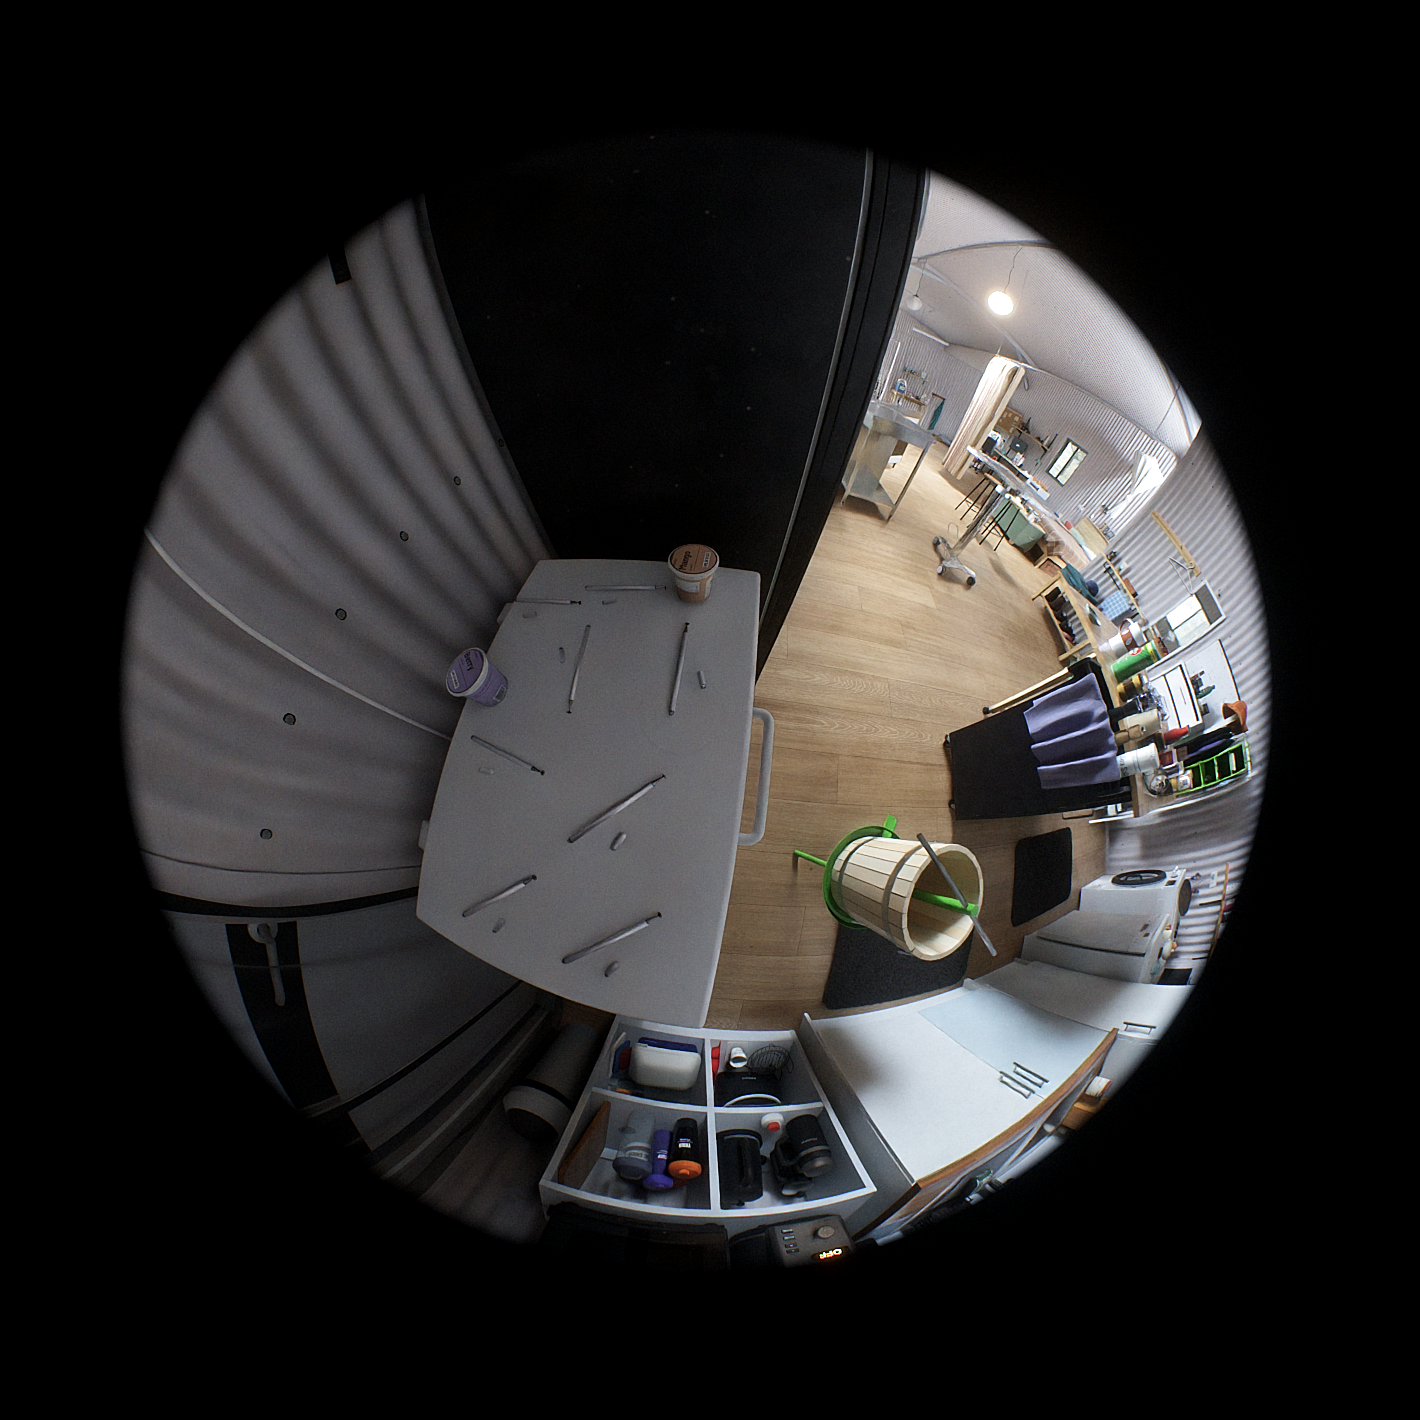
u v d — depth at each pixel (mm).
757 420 294
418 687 330
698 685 363
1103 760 267
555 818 297
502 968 214
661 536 538
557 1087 327
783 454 337
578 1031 624
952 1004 493
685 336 190
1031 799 561
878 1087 247
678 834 292
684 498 446
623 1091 430
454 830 282
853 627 1421
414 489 236
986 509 1158
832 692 1267
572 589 436
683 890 267
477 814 293
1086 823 815
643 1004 209
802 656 1344
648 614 410
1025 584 1771
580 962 228
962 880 444
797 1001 729
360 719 228
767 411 278
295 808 121
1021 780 626
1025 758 626
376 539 202
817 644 1373
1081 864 706
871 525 1862
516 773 317
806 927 868
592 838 289
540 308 130
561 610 418
